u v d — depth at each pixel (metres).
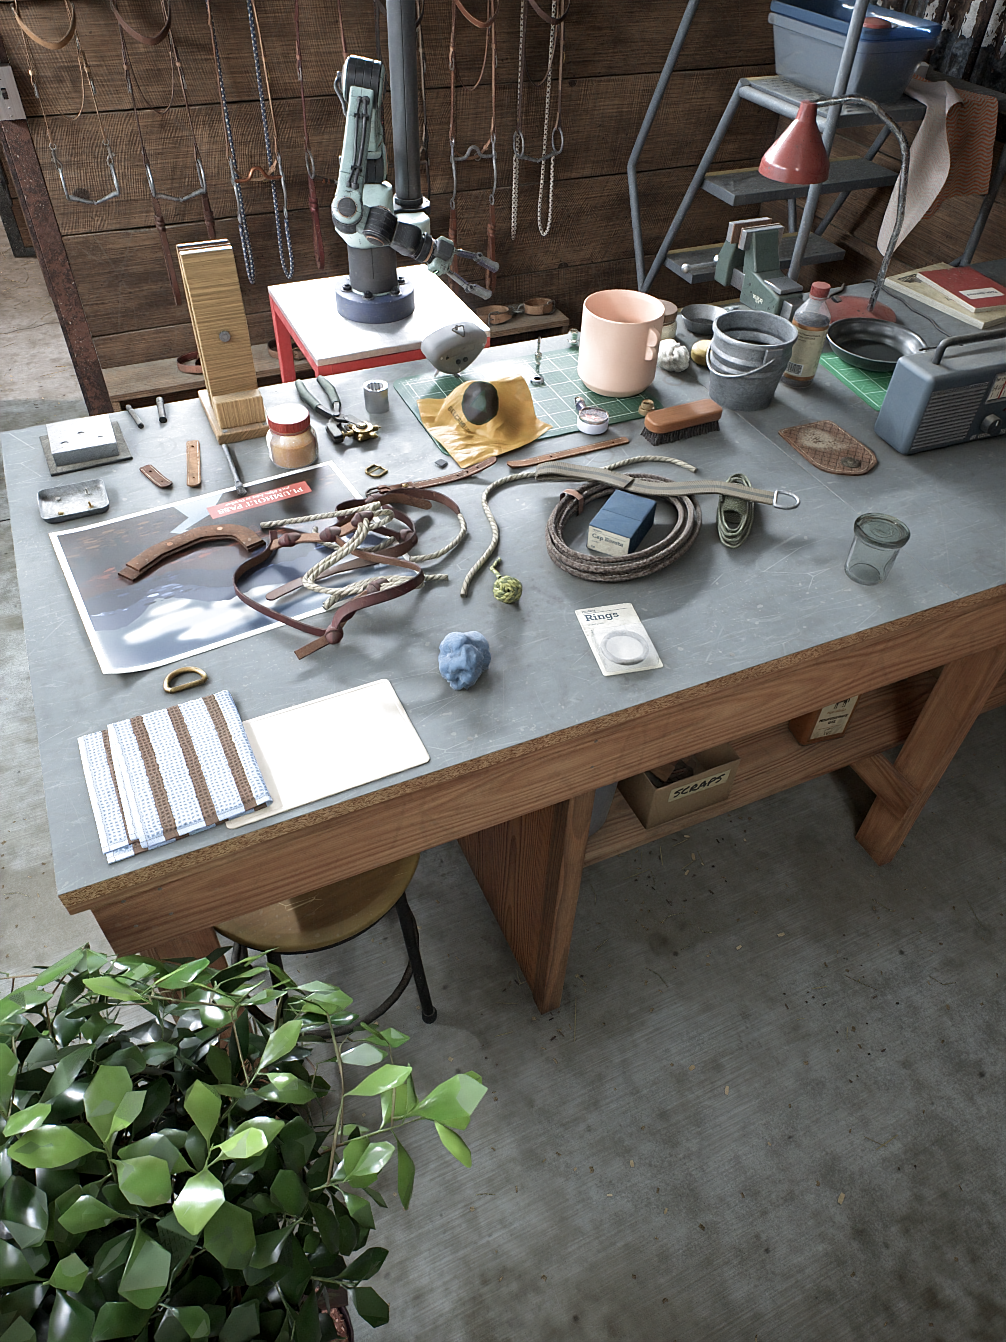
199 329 1.472
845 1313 1.508
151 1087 0.730
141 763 1.062
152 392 2.669
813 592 1.346
